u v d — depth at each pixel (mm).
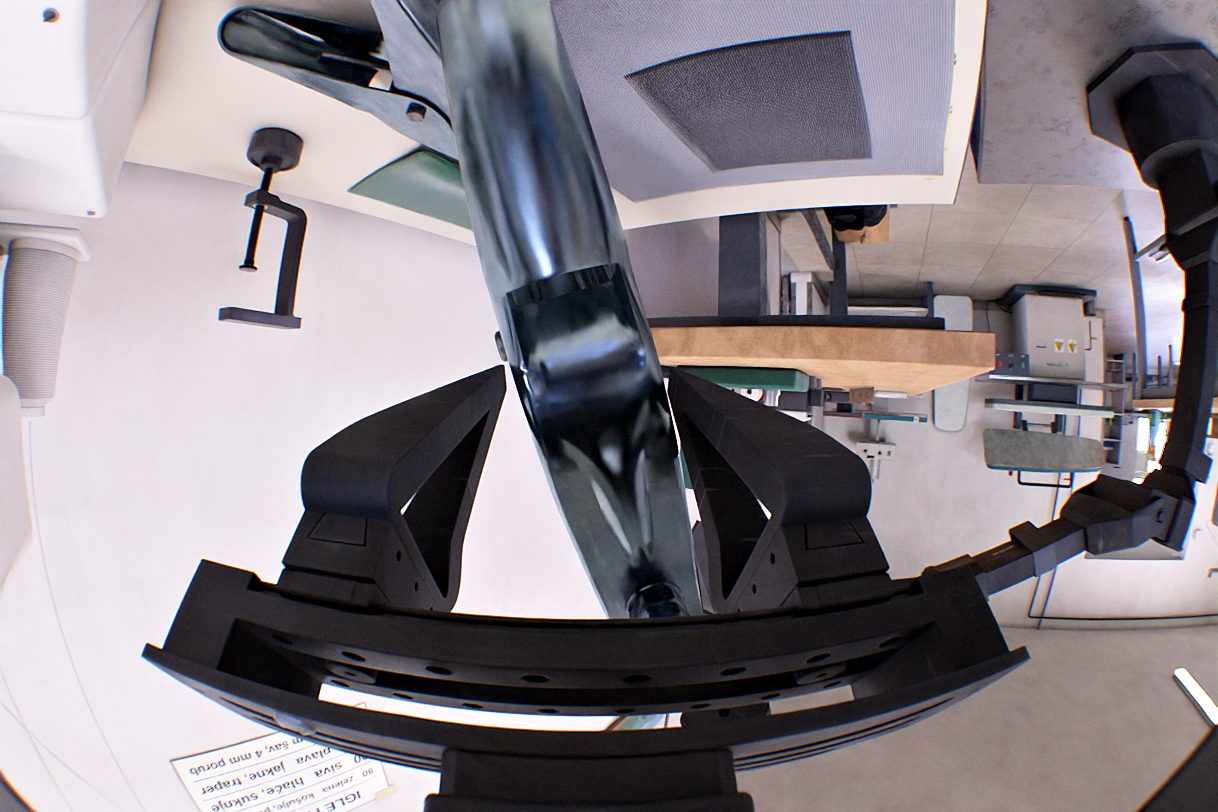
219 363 337
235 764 286
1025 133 313
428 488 111
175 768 217
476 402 116
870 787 1400
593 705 71
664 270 1097
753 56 183
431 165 307
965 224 1683
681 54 191
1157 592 1678
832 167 291
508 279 108
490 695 70
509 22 85
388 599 67
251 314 248
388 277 503
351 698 449
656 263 1061
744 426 95
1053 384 2211
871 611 62
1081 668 1680
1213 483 1392
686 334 556
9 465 71
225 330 340
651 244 1037
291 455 412
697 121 257
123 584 232
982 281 2433
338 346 456
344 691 442
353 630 55
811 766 1646
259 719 52
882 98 194
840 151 264
